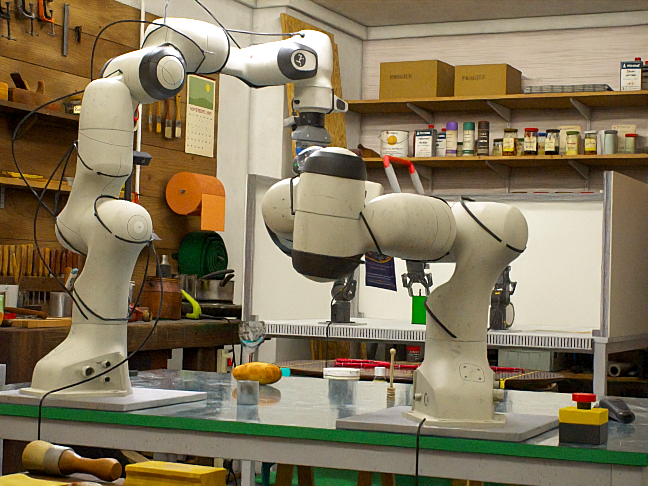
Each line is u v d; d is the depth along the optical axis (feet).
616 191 16.295
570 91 23.124
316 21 24.373
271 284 18.935
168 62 8.740
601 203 19.961
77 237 8.729
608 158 22.733
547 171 24.621
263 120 23.365
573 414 7.153
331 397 9.518
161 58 8.728
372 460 7.431
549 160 23.403
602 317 16.104
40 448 6.242
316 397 9.482
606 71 24.224
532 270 20.368
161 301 8.274
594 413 7.109
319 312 20.418
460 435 7.245
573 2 23.359
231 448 7.776
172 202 20.650
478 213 7.627
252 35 23.277
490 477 7.164
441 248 7.346
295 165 8.373
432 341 7.727
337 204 6.933
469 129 23.954
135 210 8.516
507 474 7.128
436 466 7.284
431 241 7.198
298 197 7.068
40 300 18.028
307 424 7.691
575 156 22.904
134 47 20.017
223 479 5.833
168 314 18.406
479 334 7.699
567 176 24.457
